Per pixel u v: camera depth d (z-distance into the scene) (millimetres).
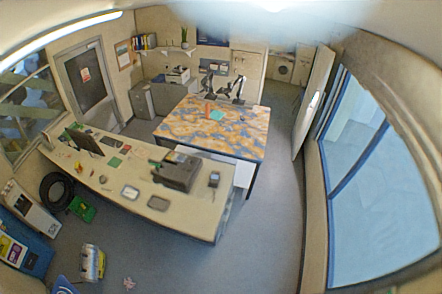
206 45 2943
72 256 1511
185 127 2192
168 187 1502
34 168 1537
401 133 670
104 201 2259
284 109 4312
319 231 1620
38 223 1343
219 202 1471
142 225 2074
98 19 1166
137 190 1281
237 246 1949
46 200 1582
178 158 1623
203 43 2930
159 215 1153
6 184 952
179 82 3158
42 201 1565
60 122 1898
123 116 3458
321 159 2231
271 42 5432
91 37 2047
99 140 1945
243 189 2588
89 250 1397
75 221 1915
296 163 2987
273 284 1562
